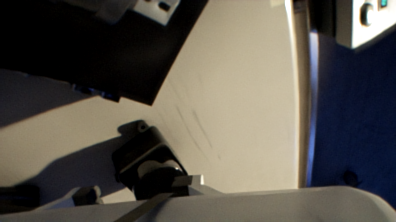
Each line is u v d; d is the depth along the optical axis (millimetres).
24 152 145
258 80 174
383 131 1847
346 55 1122
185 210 80
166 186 168
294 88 192
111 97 126
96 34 90
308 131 272
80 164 170
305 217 68
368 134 1787
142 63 108
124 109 154
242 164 238
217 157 219
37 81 118
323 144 1653
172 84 153
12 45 78
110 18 71
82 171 175
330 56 1099
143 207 75
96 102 143
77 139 155
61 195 183
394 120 1788
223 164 228
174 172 161
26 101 123
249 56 156
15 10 68
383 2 136
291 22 146
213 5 122
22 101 122
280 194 82
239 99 181
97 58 98
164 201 87
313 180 1968
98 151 169
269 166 257
